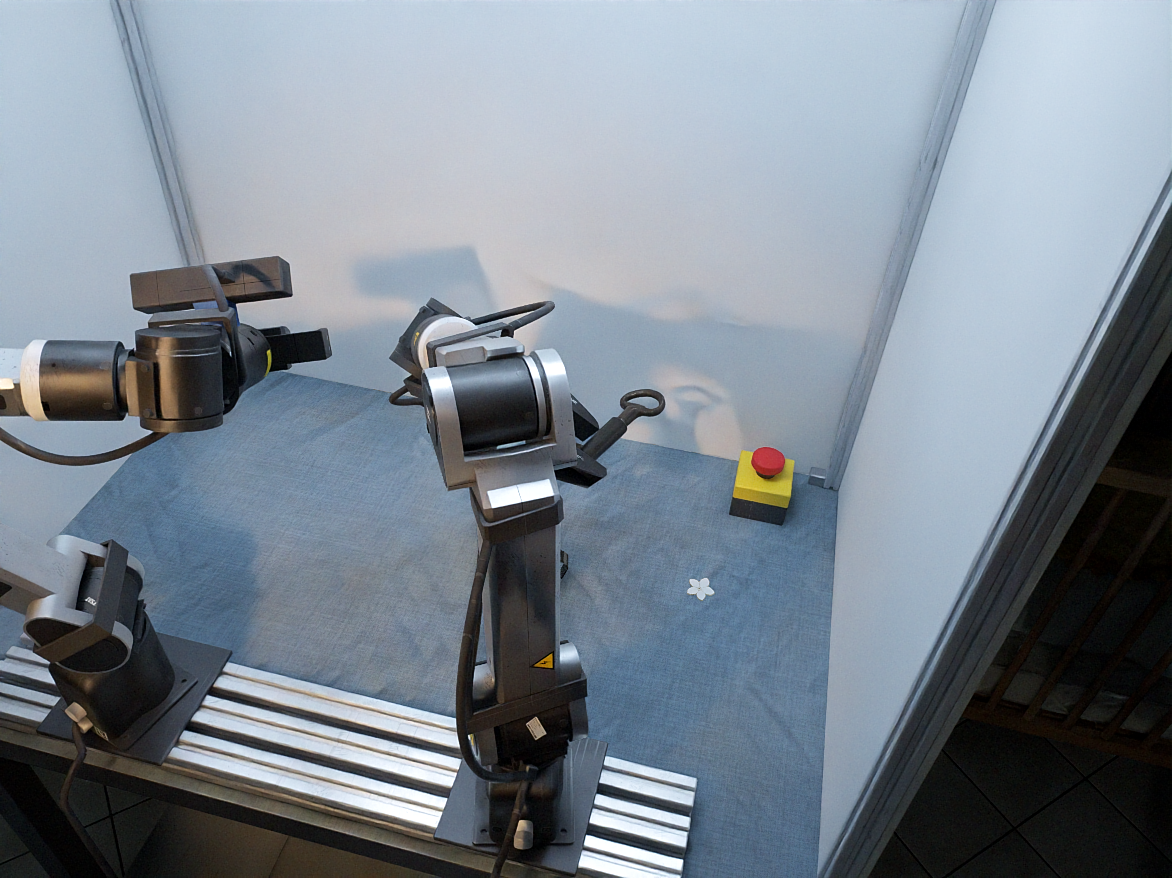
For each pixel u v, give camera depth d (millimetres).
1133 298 350
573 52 946
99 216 1058
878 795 604
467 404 604
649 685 980
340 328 1261
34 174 954
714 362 1152
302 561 1082
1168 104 395
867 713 761
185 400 664
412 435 1253
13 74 904
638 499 1184
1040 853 1682
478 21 948
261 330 816
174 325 708
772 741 938
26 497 1031
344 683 964
